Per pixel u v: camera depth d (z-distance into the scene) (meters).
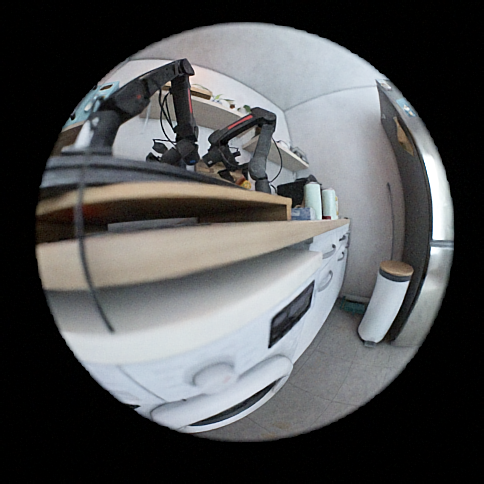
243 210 0.382
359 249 0.976
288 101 1.123
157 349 0.056
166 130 0.532
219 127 0.718
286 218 0.273
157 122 0.478
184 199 0.149
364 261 0.927
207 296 0.120
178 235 0.096
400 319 0.262
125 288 0.107
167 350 0.061
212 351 0.090
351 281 1.034
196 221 0.682
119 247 0.064
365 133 0.663
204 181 0.189
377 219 0.799
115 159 0.070
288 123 1.378
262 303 0.128
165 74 0.081
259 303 0.125
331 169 1.115
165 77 0.088
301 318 0.219
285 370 0.168
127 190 0.089
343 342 0.532
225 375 0.075
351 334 0.569
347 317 0.780
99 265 0.051
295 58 0.342
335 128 0.920
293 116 1.283
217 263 0.120
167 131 0.537
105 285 0.053
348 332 0.605
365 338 0.430
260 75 0.699
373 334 0.382
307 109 1.087
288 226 0.197
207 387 0.059
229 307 0.104
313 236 0.275
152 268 0.082
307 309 0.228
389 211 0.679
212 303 0.108
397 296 0.318
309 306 0.234
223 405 0.064
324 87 0.665
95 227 0.228
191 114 0.281
